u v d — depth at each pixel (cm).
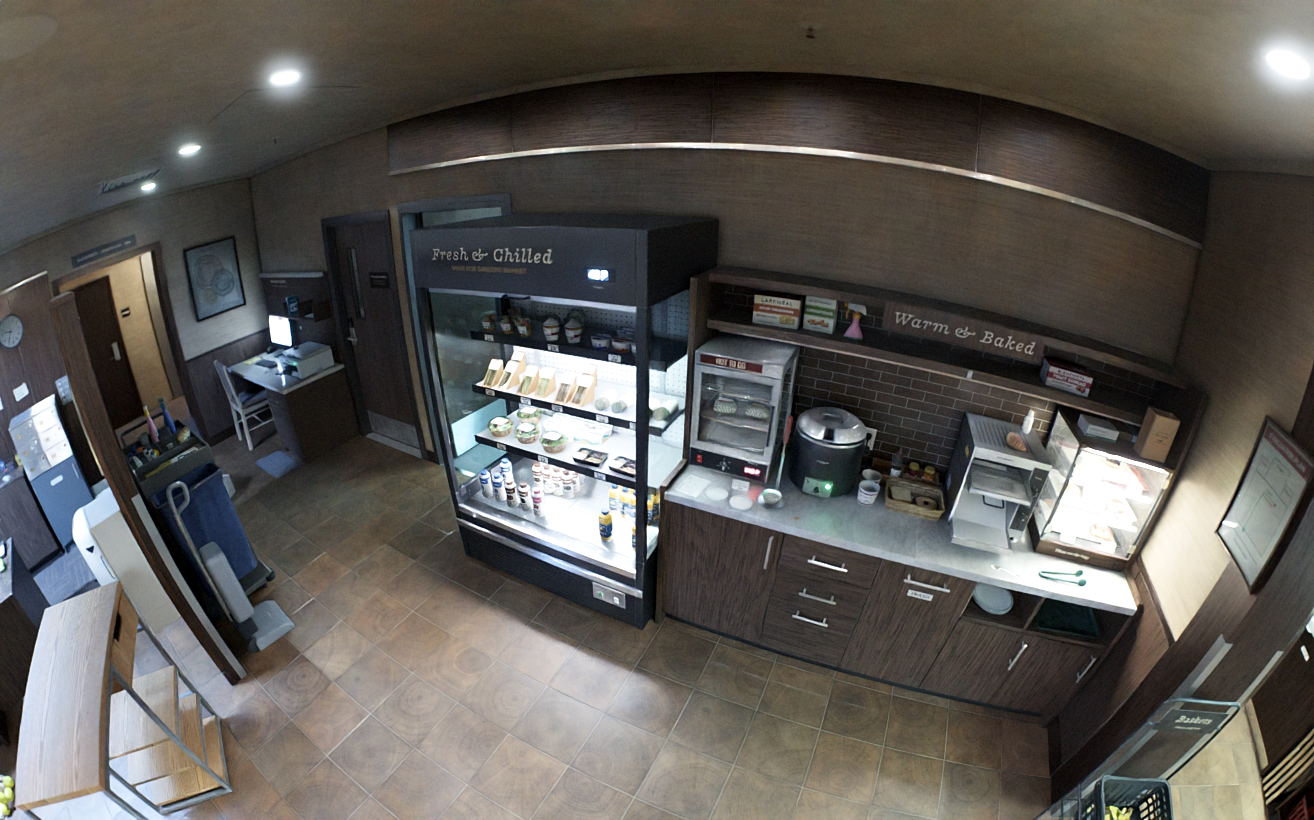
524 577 283.2
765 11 116.0
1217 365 109.9
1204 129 75.6
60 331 101.2
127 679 105.3
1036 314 173.3
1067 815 131.9
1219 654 80.0
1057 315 168.5
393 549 307.9
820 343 201.9
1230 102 48.9
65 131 70.7
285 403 370.2
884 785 171.9
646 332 179.0
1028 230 160.9
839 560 196.9
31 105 40.5
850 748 191.2
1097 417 170.6
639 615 249.7
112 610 114.7
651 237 165.0
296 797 151.1
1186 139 93.6
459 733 197.4
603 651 246.4
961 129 155.0
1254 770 90.8
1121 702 126.6
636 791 178.2
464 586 283.3
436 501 358.2
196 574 205.9
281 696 196.6
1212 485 107.0
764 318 214.1
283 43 97.6
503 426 281.0
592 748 196.4
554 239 178.4
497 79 209.4
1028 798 148.2
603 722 208.8
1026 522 175.0
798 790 175.4
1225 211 94.9
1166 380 132.9
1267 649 67.4
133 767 112.8
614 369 271.0
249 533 307.0
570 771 185.5
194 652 205.2
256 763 159.6
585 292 182.7
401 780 171.4
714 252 225.1
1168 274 132.5
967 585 173.8
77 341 108.5
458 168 271.2
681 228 185.6
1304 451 56.6
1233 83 40.2
